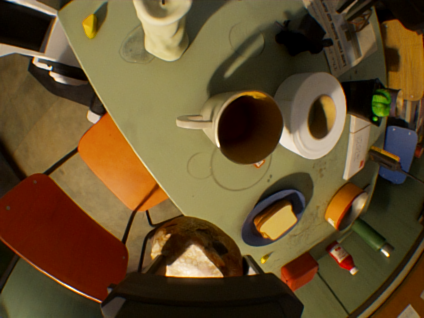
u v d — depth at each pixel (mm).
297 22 159
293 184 348
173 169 258
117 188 542
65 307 619
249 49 203
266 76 228
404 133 485
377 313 305
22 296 382
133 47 165
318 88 200
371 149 394
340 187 427
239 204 328
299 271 508
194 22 169
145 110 208
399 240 482
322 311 484
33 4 80
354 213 453
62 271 218
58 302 599
